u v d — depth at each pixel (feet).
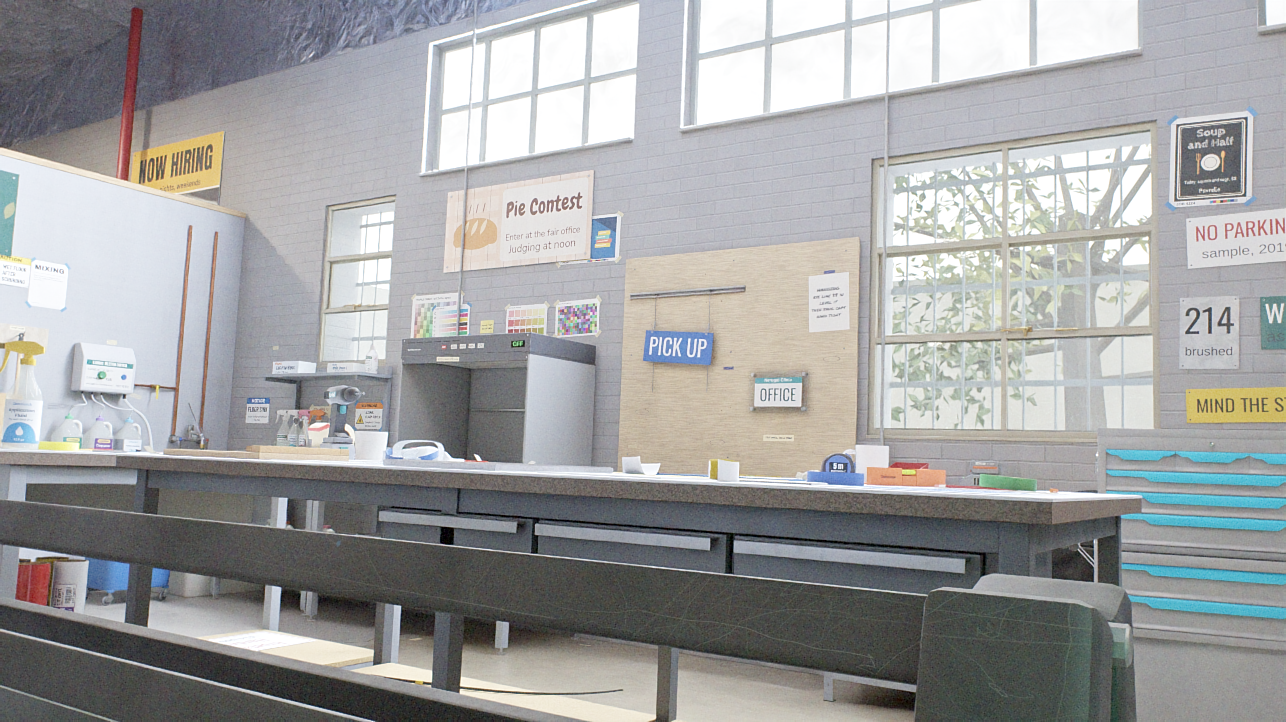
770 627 0.806
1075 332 13.704
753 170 16.613
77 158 28.614
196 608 19.116
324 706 1.224
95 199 21.046
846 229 15.609
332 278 22.406
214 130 25.093
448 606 0.988
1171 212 13.150
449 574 1.002
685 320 16.888
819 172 15.958
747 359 16.177
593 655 15.990
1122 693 0.729
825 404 15.371
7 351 9.016
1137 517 9.709
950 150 14.907
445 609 0.990
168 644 1.392
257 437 22.941
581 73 19.336
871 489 5.194
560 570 0.933
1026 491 6.534
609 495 6.060
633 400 17.294
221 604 19.729
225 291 23.571
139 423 21.752
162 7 26.625
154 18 27.220
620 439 17.358
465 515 6.840
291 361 21.321
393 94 21.615
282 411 21.797
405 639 16.740
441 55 21.354
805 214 16.017
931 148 15.000
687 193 17.272
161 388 22.190
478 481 6.639
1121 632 0.697
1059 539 5.575
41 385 20.065
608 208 18.162
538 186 19.065
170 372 22.376
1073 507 5.148
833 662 0.770
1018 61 14.821
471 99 20.227
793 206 16.147
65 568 9.393
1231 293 12.684
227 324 23.598
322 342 22.207
